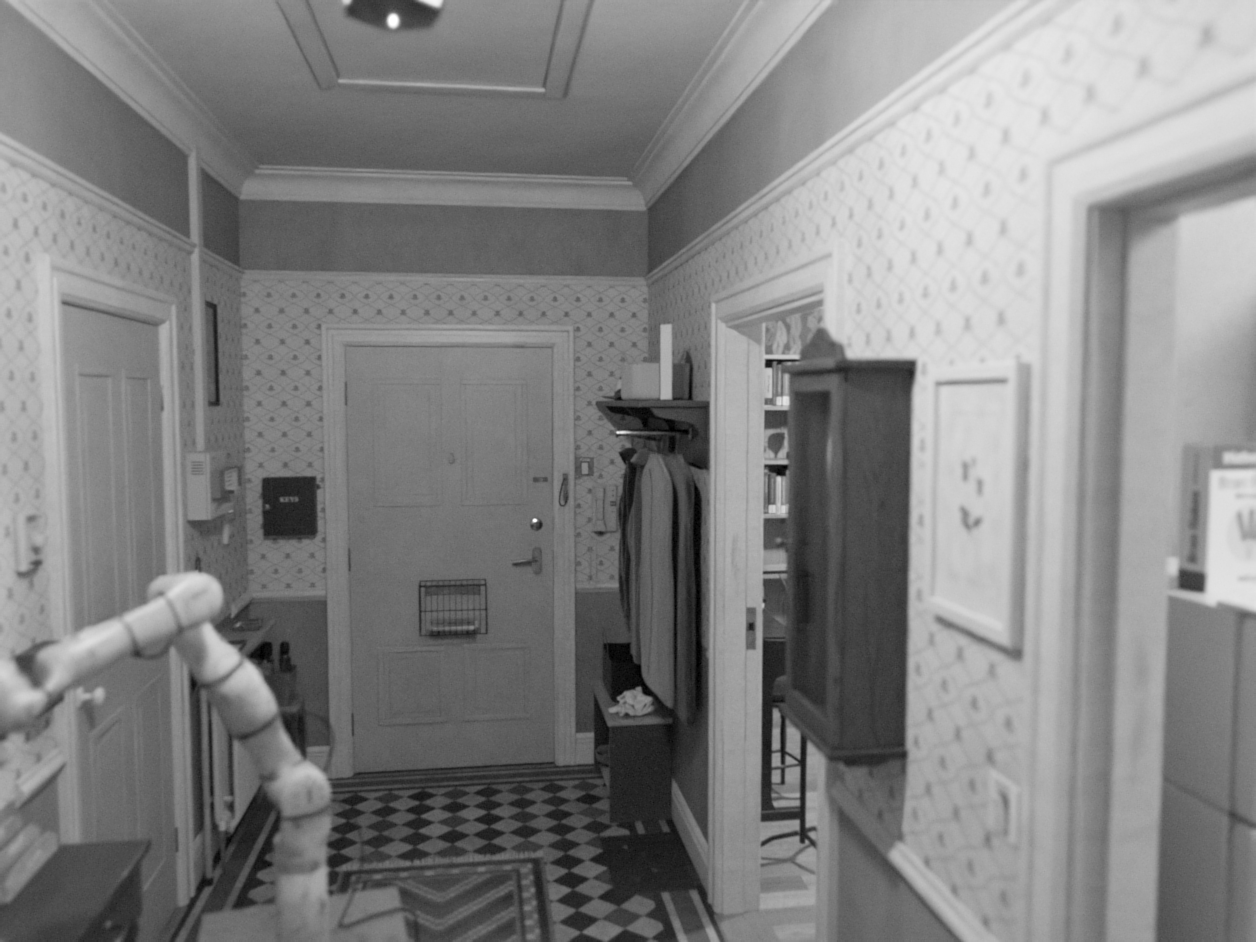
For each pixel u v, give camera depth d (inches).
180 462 138.90
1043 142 57.80
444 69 124.33
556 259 188.28
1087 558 54.42
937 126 71.00
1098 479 54.20
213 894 143.53
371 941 72.71
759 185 115.74
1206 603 68.34
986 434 63.76
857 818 85.20
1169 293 53.61
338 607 185.80
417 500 187.51
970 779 67.27
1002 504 61.95
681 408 139.32
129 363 122.59
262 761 71.62
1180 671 70.84
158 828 131.12
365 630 187.70
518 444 189.65
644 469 156.74
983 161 64.64
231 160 164.67
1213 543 71.19
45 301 96.93
